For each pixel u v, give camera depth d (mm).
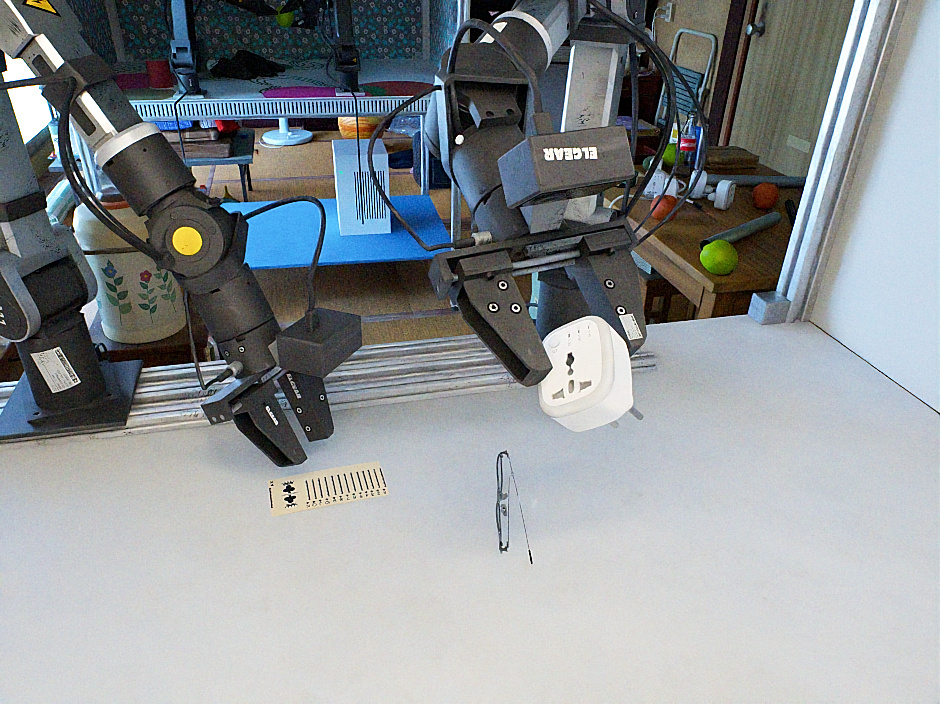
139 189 572
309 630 548
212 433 760
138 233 1457
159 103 2122
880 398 849
